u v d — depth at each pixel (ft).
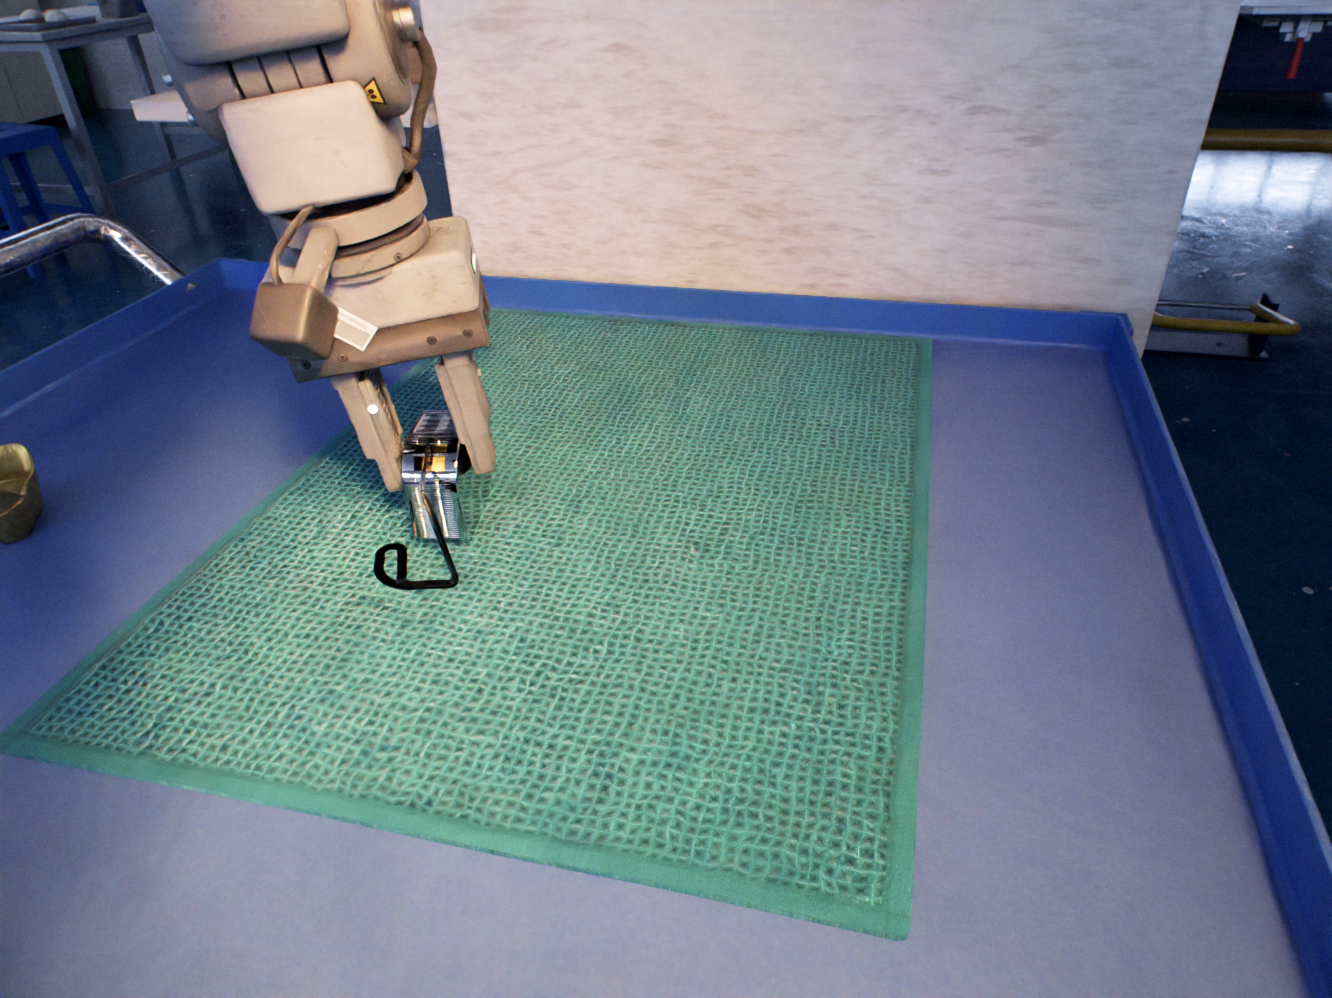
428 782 1.231
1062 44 2.105
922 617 1.475
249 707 1.358
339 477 1.895
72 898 1.115
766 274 2.581
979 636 1.448
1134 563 1.589
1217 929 1.035
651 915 1.071
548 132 2.517
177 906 1.101
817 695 1.340
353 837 1.174
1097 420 2.010
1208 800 1.179
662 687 1.364
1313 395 7.423
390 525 1.743
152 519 1.805
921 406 2.069
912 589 1.534
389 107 1.238
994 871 1.104
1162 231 2.265
